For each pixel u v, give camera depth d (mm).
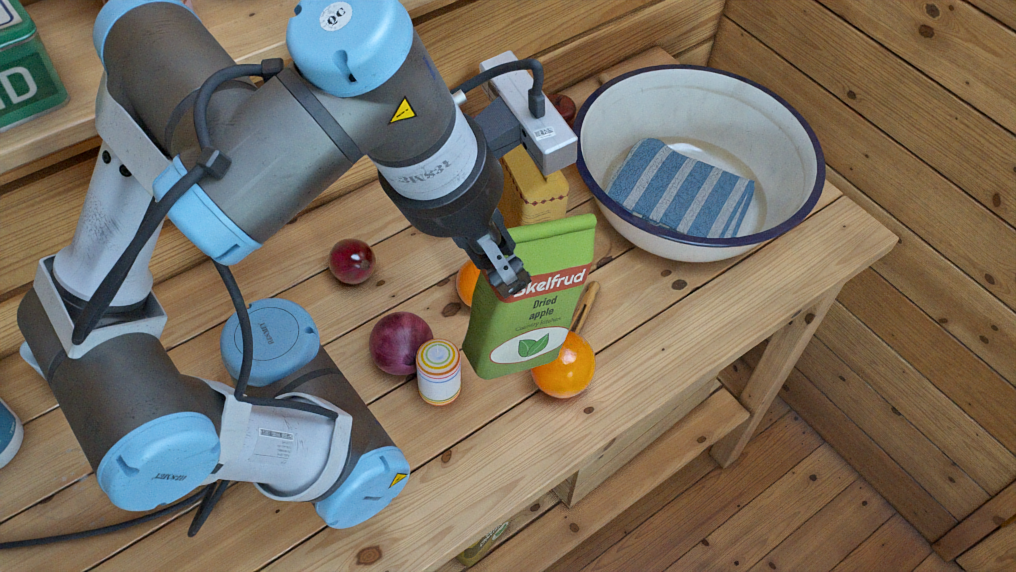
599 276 1112
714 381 1507
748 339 1064
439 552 890
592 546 1635
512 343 750
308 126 436
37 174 875
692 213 1151
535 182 985
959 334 1362
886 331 1491
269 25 742
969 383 1393
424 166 504
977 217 1234
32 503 903
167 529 892
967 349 1365
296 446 673
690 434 1519
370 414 786
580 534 1403
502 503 925
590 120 1146
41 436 947
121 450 520
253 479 656
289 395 727
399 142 478
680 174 1193
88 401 539
